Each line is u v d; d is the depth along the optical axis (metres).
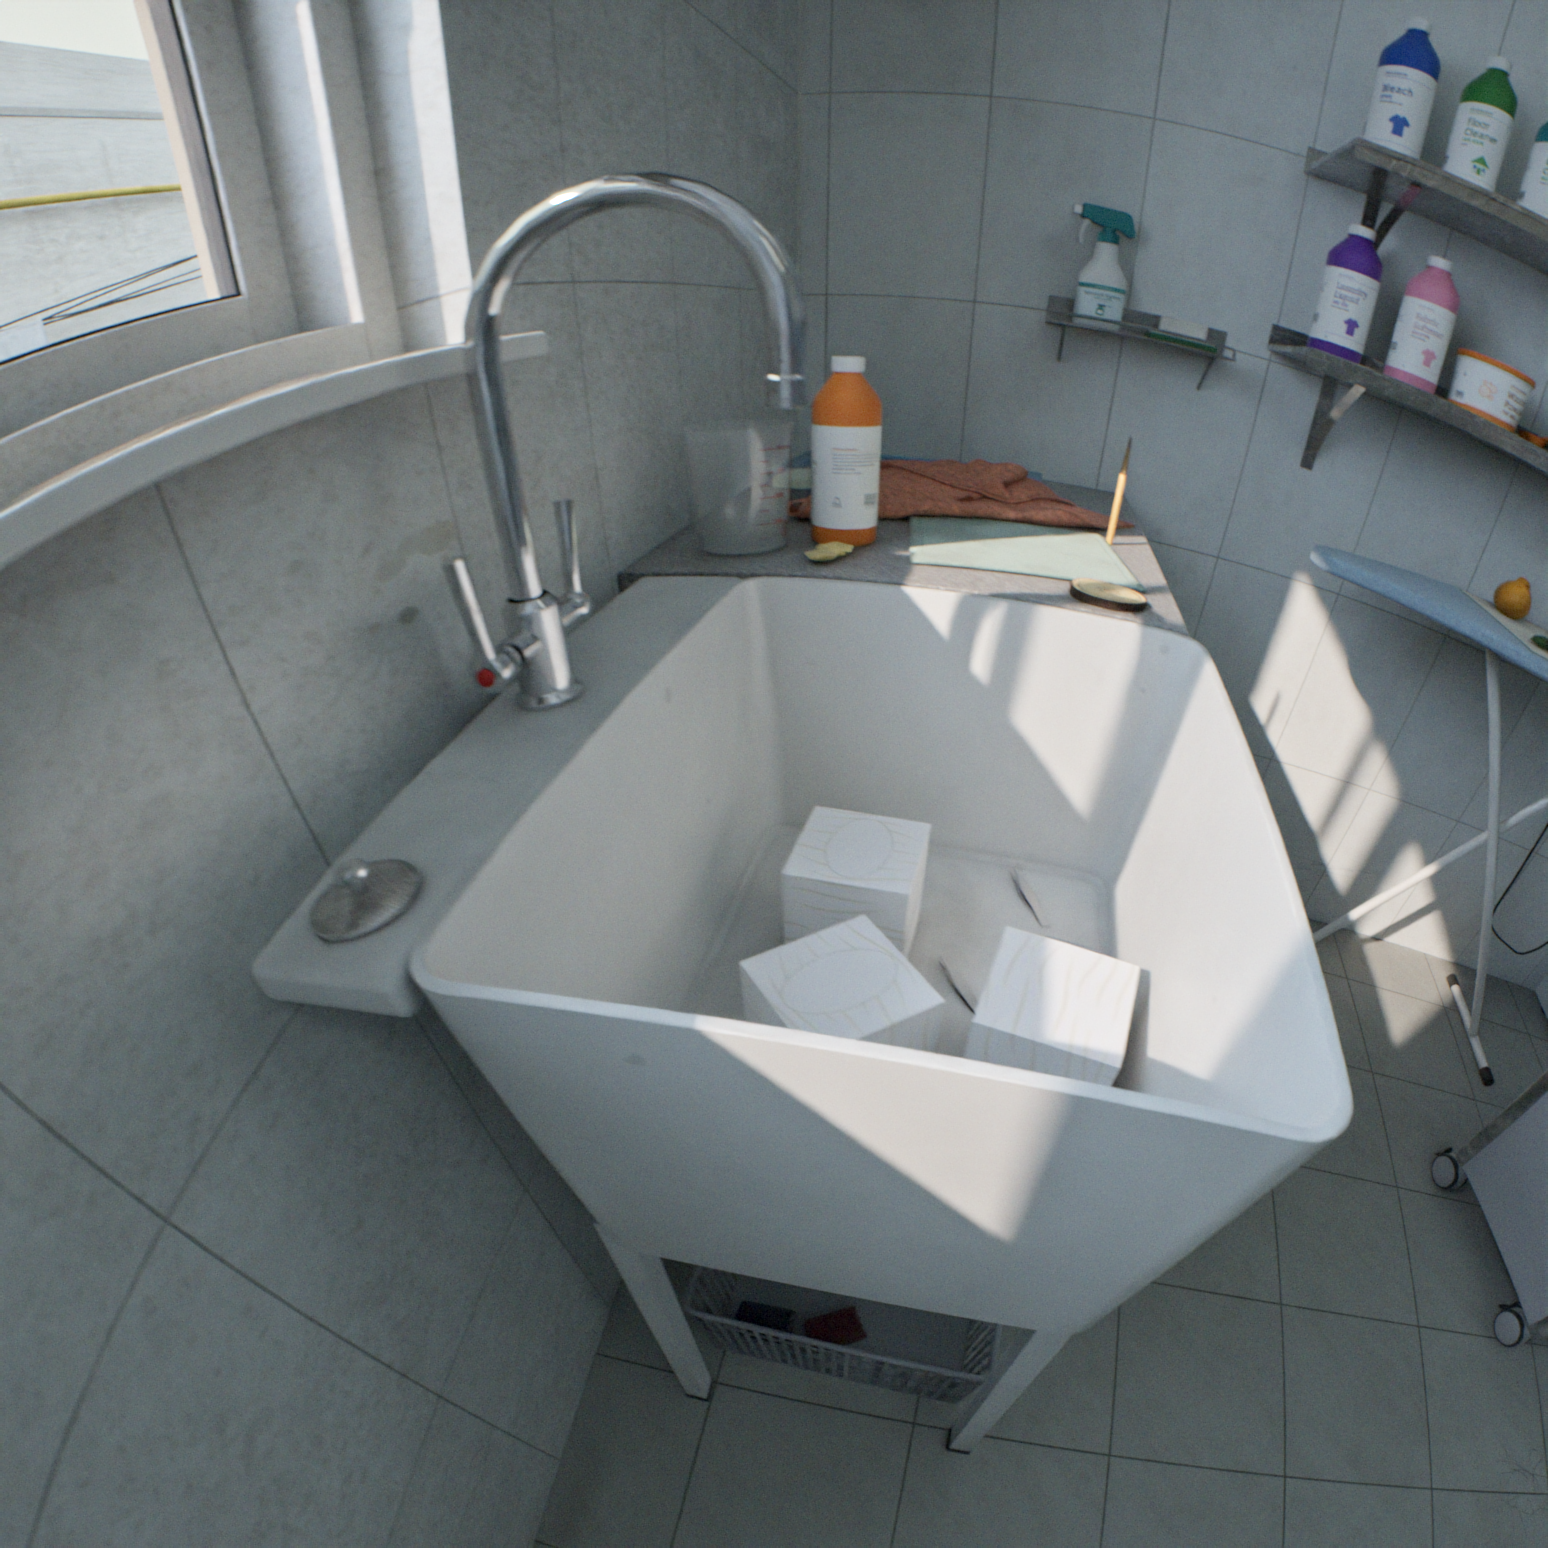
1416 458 0.779
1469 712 1.144
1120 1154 0.345
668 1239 0.585
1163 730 0.683
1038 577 0.676
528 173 0.262
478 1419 0.786
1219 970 0.483
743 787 0.781
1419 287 0.456
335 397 0.237
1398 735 1.251
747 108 0.403
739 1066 0.346
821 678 0.729
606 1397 1.098
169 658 0.262
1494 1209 1.152
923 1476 1.049
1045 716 0.716
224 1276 0.409
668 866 0.635
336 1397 0.537
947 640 0.670
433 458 0.373
